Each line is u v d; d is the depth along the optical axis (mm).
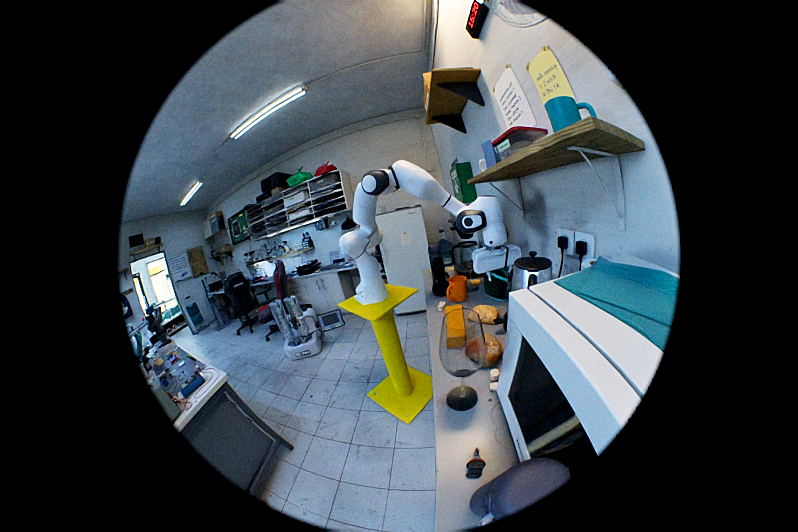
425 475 500
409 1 386
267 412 929
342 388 1282
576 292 162
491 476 116
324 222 2762
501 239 572
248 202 2798
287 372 1481
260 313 2155
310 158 2521
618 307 99
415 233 2061
